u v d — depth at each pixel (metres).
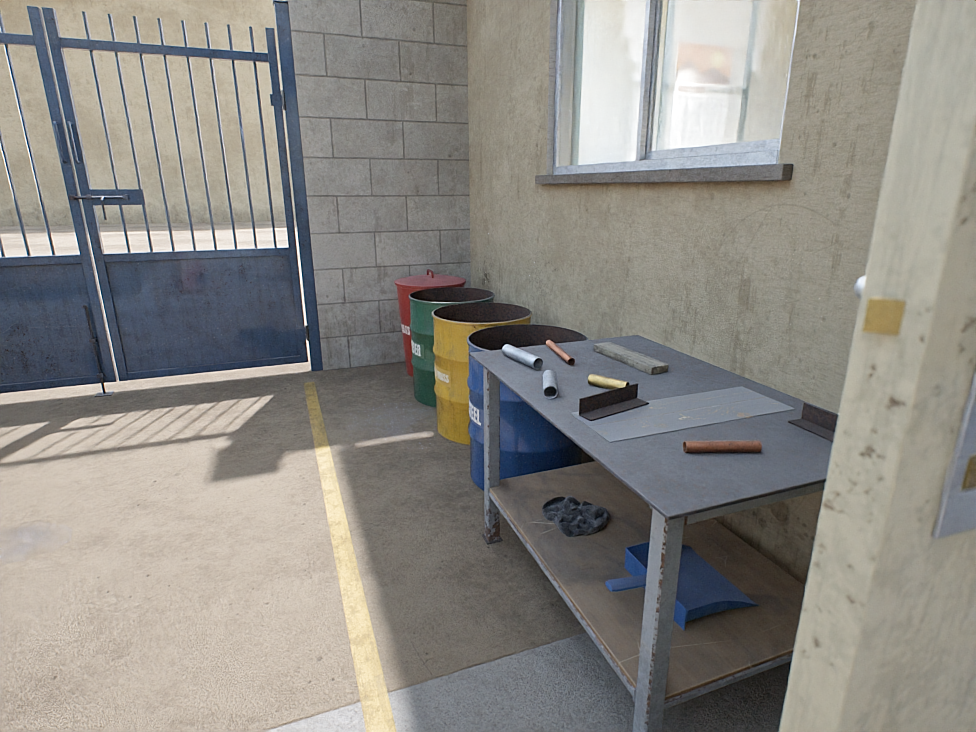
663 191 1.811
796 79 1.323
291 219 3.254
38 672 1.337
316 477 2.235
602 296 2.221
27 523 1.931
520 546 1.803
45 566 1.712
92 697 1.271
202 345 3.283
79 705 1.252
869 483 0.316
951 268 0.271
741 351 1.573
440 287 3.182
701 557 1.429
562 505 1.657
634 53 2.555
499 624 1.481
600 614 1.238
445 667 1.349
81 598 1.578
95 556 1.758
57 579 1.655
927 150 0.271
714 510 0.944
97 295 3.015
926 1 0.265
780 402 1.299
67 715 1.228
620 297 2.104
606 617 1.230
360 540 1.835
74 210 2.879
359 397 3.088
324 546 1.804
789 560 1.493
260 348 3.403
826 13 1.238
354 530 1.888
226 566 1.710
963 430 0.306
